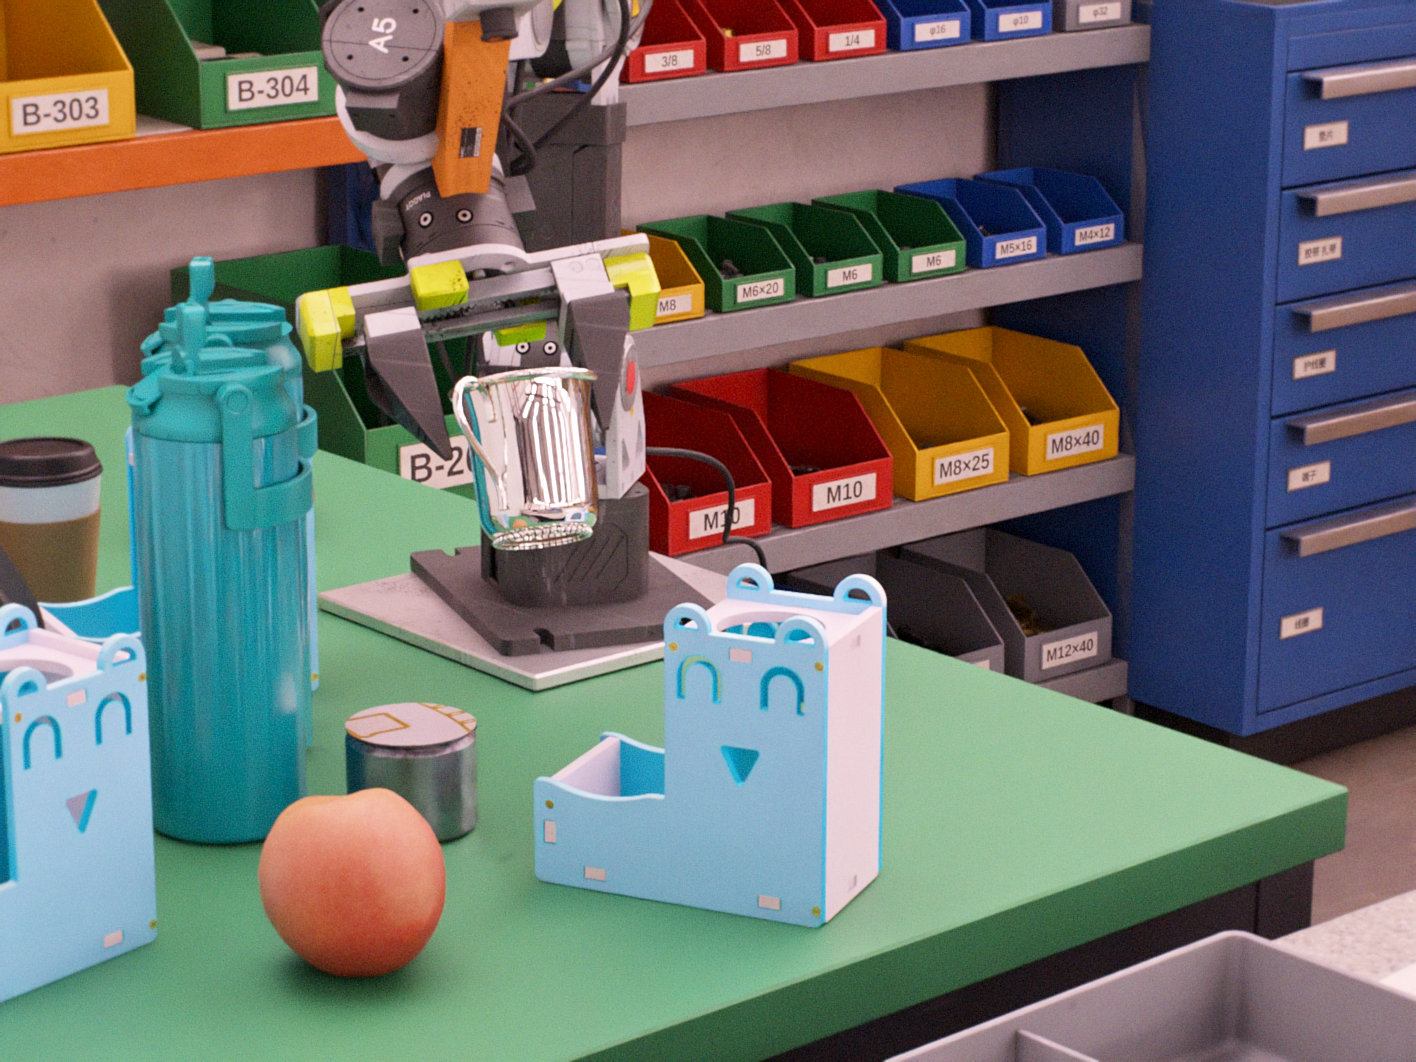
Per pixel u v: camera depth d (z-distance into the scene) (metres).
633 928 1.501
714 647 1.487
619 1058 1.390
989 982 1.544
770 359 4.261
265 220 3.757
